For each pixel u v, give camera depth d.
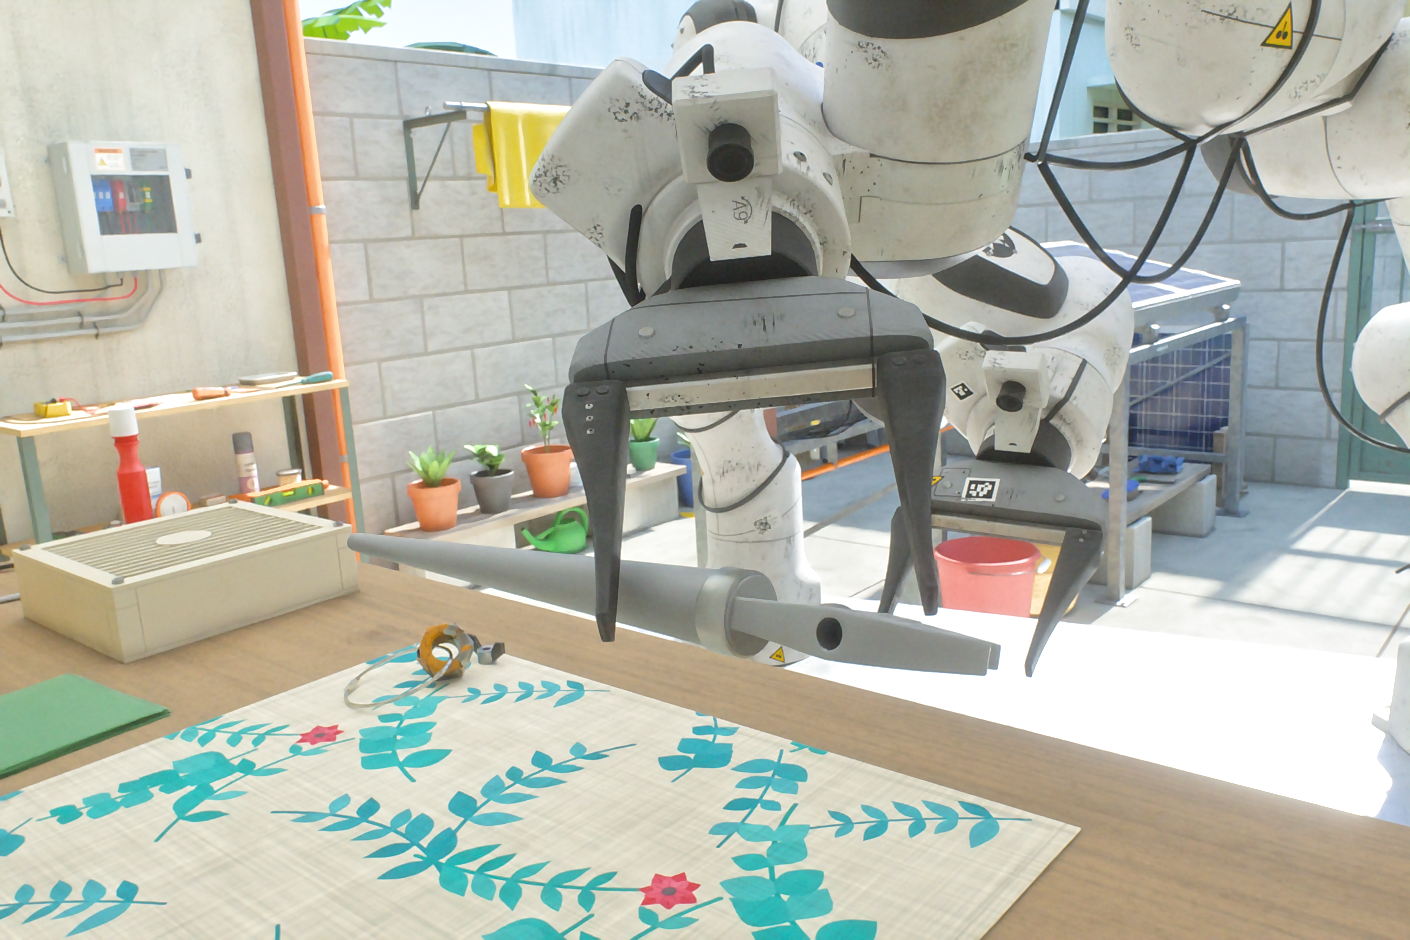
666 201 0.437
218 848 0.611
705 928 0.515
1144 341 3.444
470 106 3.659
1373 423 4.470
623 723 0.739
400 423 3.930
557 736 0.725
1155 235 0.595
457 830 0.615
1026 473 0.705
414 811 0.639
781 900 0.534
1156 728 1.045
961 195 0.492
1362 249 4.376
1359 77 0.679
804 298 0.400
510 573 0.376
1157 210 4.830
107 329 3.143
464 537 3.808
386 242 3.824
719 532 1.250
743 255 0.407
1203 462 4.564
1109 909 0.515
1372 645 2.966
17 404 3.004
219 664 0.896
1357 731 1.016
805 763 0.669
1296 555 3.756
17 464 3.017
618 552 0.337
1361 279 4.385
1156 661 1.200
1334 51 0.605
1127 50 0.609
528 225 4.290
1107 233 4.986
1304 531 4.024
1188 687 1.130
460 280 4.071
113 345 3.177
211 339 3.390
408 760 0.703
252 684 0.850
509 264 4.237
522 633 0.927
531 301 4.336
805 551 4.137
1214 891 0.524
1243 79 0.584
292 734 0.752
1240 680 1.140
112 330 3.153
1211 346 4.457
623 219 0.445
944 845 0.572
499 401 4.259
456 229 4.038
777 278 0.415
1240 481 4.483
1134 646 1.245
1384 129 0.672
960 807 0.609
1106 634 1.285
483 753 0.707
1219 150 0.766
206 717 0.793
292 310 3.538
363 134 3.719
